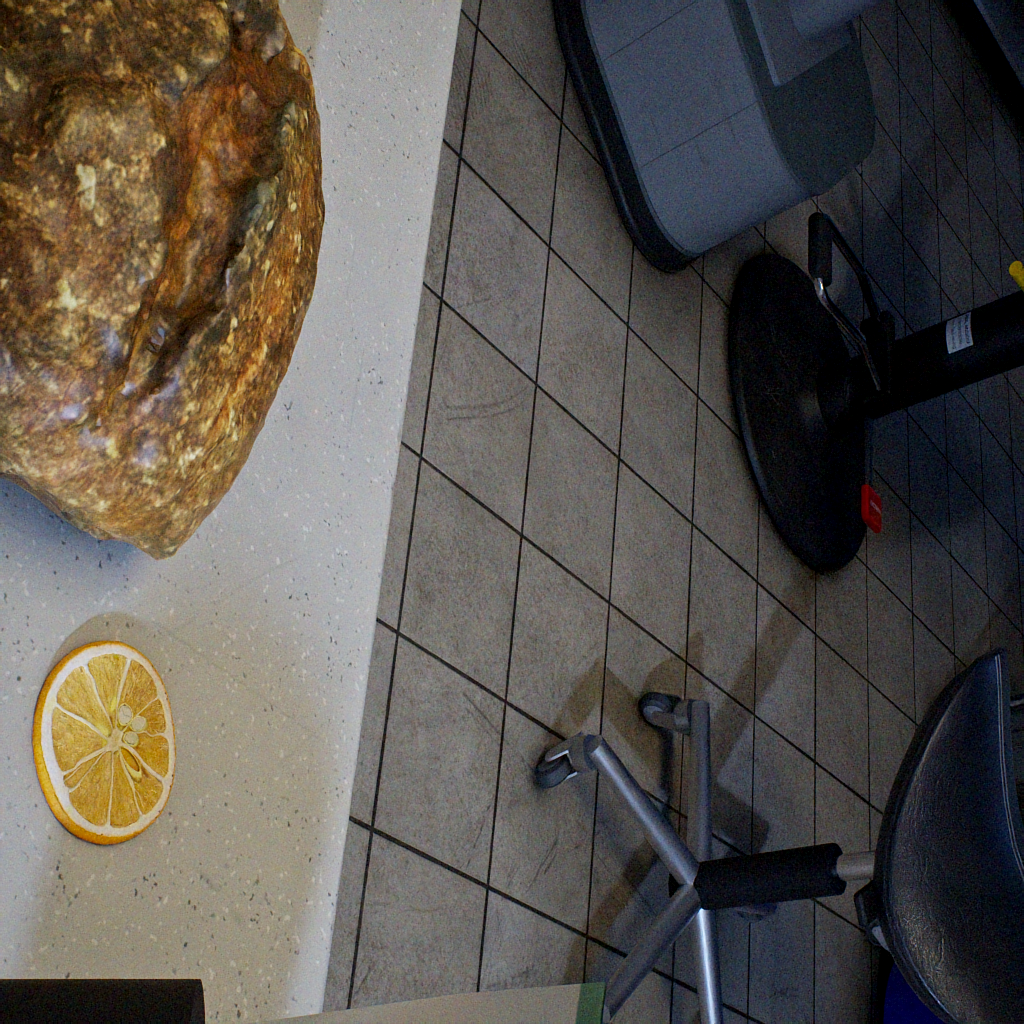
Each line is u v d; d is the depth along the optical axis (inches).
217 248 14.19
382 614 63.75
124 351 13.39
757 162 81.21
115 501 14.25
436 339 70.63
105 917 15.09
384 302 20.63
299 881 17.27
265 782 17.16
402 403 20.51
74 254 13.03
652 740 78.82
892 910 57.26
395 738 62.86
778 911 85.96
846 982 90.91
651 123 83.80
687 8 80.10
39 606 15.19
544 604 73.41
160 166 13.40
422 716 64.51
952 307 131.92
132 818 15.48
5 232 12.72
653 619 81.30
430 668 65.57
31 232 12.82
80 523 14.77
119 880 15.31
